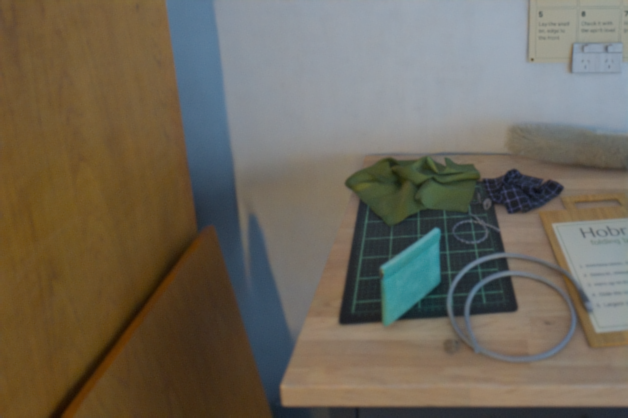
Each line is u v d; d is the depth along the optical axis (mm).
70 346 773
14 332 678
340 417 764
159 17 1005
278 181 1355
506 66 1285
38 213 718
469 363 729
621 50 1265
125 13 906
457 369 720
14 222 680
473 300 834
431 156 1273
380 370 720
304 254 1401
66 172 769
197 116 1318
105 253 849
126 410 816
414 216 1043
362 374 714
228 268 1412
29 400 700
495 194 1109
